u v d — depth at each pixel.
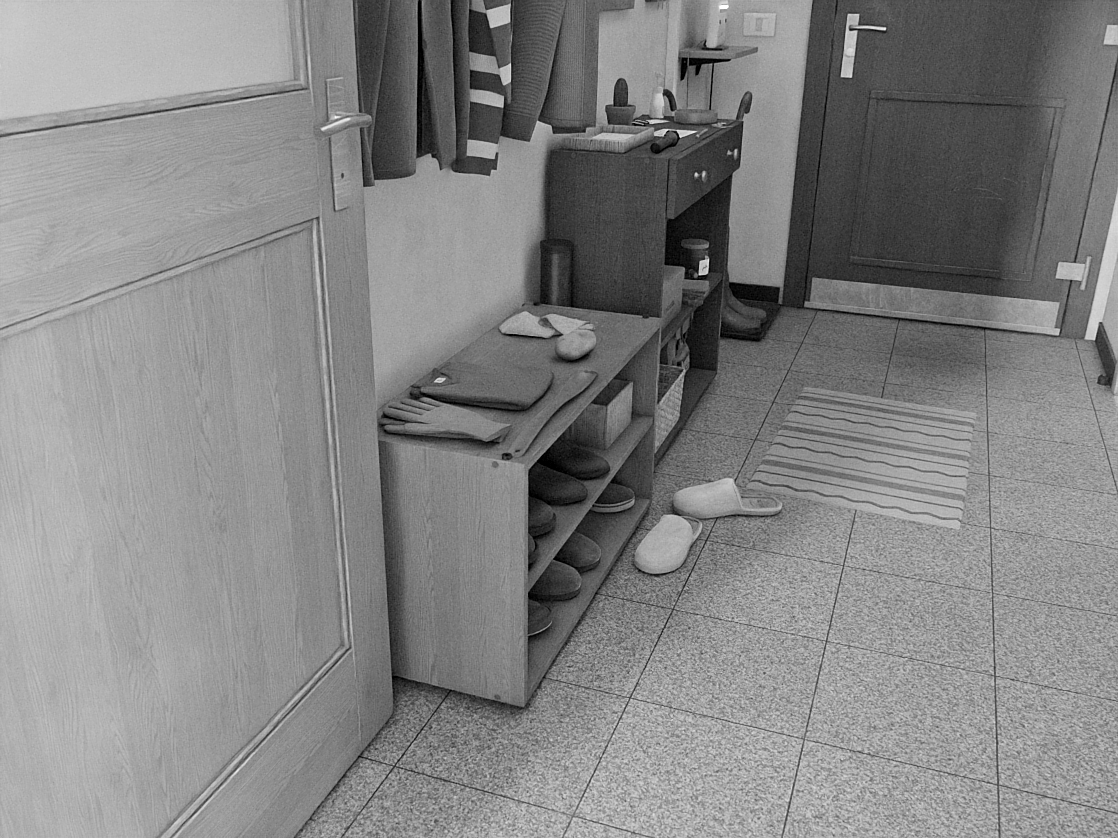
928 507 2.595
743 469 2.794
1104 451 2.937
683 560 2.330
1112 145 3.604
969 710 1.878
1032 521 2.546
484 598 1.776
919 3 3.648
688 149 2.541
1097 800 1.675
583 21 2.171
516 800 1.656
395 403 1.812
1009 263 3.855
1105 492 2.698
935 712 1.872
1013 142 3.706
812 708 1.877
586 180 2.488
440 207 2.021
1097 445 2.975
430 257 2.012
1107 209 3.681
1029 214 3.773
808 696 1.908
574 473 2.135
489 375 1.980
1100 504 2.635
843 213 3.993
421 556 1.790
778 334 3.871
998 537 2.469
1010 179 3.752
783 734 1.811
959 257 3.907
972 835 1.602
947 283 3.956
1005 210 3.795
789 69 3.886
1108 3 3.459
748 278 4.227
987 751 1.778
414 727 1.814
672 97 3.391
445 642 1.842
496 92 1.957
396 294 1.905
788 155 3.999
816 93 3.870
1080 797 1.680
